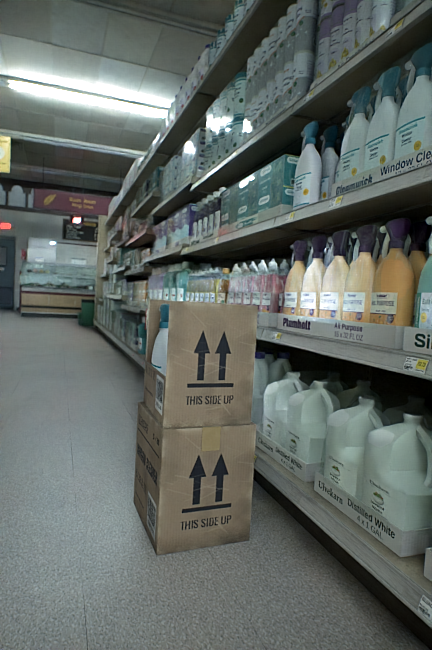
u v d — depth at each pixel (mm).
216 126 2435
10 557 1041
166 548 1088
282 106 1669
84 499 1354
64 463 1629
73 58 5922
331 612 916
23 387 2852
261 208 1719
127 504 1338
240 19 2150
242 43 2104
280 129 1649
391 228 1032
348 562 1060
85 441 1883
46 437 1906
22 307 10117
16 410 2303
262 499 1424
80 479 1498
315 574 1042
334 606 935
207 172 2375
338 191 1237
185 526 1102
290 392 1408
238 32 2011
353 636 852
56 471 1553
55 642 797
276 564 1073
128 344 4233
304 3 1559
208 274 2440
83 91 6849
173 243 3024
